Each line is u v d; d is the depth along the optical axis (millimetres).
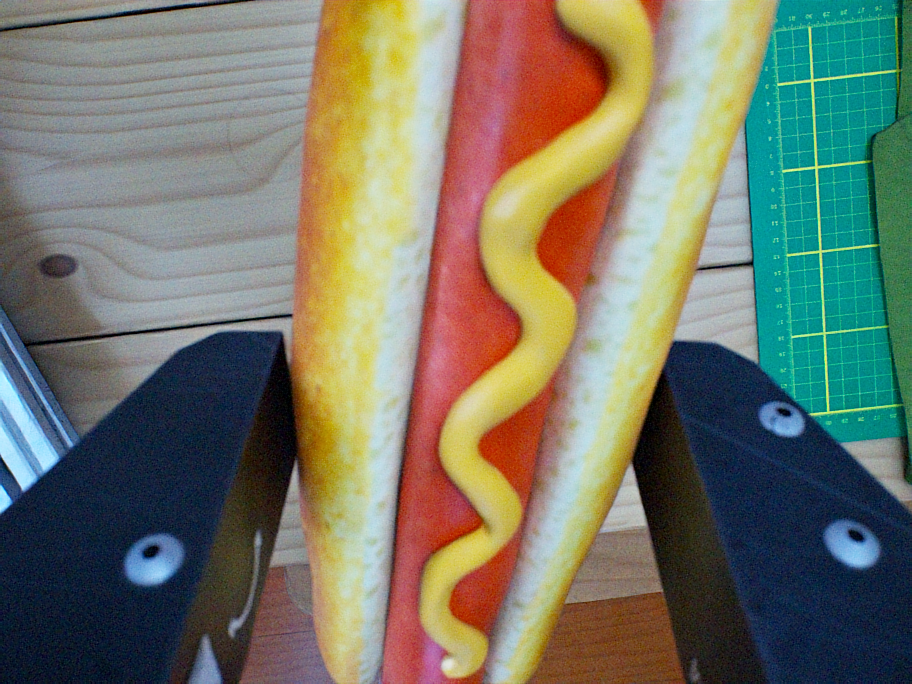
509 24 65
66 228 433
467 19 71
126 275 436
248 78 421
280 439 114
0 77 422
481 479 93
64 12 417
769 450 96
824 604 78
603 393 93
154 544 80
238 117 424
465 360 89
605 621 1270
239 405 100
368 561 110
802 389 441
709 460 95
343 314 89
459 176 77
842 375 440
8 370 416
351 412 95
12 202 431
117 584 78
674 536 102
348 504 105
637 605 1266
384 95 72
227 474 90
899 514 89
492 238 73
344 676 129
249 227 432
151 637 73
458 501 100
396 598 117
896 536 86
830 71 416
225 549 87
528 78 67
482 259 77
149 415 98
